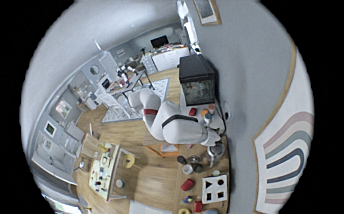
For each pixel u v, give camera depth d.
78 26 0.344
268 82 0.145
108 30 1.359
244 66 0.266
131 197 1.136
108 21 0.864
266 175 0.120
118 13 0.754
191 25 1.922
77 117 4.470
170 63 3.406
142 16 1.529
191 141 0.259
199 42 1.117
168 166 1.376
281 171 0.058
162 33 5.440
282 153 0.078
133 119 2.373
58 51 0.390
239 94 0.390
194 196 0.471
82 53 1.536
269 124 0.156
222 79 0.634
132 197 1.134
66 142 1.885
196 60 0.871
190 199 0.439
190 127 0.245
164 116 0.281
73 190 1.274
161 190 1.141
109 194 0.835
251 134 0.292
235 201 0.276
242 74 0.306
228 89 0.549
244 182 0.269
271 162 0.117
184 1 0.613
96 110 3.882
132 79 2.212
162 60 3.337
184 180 0.576
